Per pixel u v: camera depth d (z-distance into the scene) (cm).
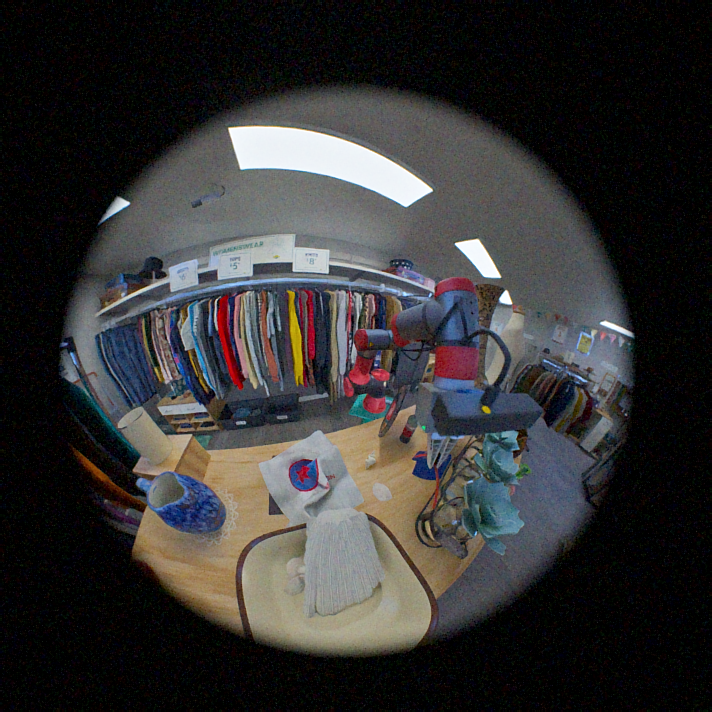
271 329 85.5
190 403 94.2
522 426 6.1
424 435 43.0
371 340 39.4
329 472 28.0
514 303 165.1
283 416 155.0
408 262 130.1
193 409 95.2
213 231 57.7
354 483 27.9
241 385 97.7
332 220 86.3
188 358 68.7
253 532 13.5
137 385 49.1
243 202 41.4
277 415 151.0
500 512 6.3
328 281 111.2
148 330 43.5
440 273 185.0
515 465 11.4
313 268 95.5
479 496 10.0
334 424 168.0
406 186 36.7
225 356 80.1
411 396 231.0
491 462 13.3
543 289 61.1
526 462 69.9
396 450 38.1
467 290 11.3
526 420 5.8
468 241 70.2
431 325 16.7
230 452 30.4
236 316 76.6
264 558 7.9
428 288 148.1
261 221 70.8
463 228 59.0
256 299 83.5
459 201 34.7
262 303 87.6
